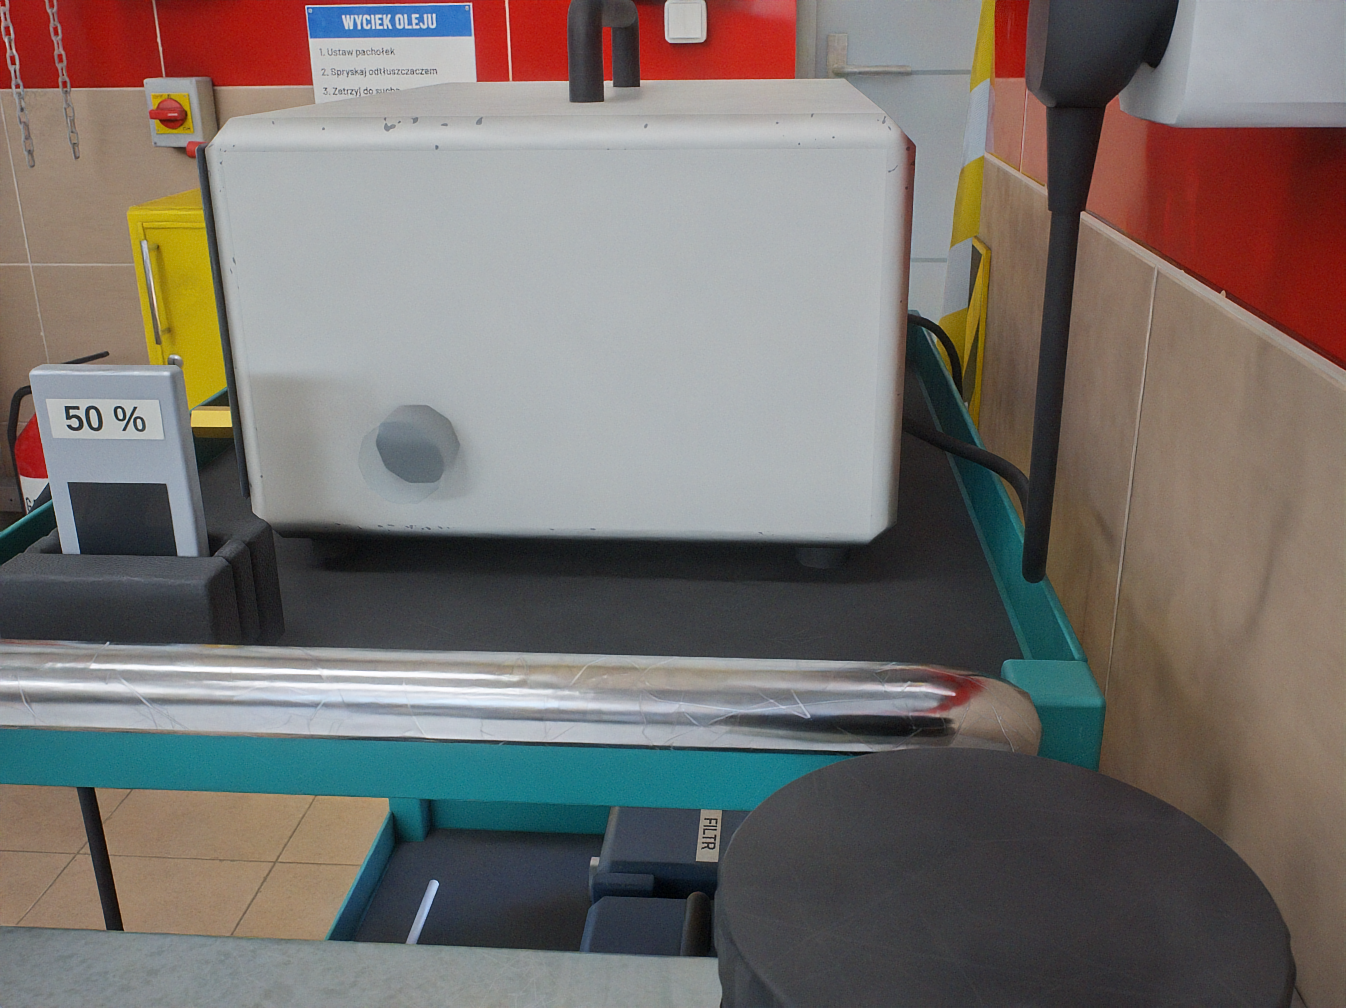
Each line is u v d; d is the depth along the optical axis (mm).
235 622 455
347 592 544
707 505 537
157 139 2167
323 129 504
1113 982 214
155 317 1943
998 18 850
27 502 2334
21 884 1857
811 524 536
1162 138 480
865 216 491
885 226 493
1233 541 399
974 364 900
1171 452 463
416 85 2169
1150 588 486
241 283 520
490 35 2135
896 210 494
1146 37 299
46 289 2350
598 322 514
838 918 231
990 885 239
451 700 326
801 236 496
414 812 1083
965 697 320
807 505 534
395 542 597
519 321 516
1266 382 374
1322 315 336
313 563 575
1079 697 391
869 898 236
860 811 262
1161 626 471
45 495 581
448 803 1105
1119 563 530
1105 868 243
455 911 1005
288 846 1937
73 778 429
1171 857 246
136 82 2207
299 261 515
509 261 508
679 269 504
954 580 549
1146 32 299
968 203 926
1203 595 426
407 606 530
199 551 459
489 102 596
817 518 535
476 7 2121
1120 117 540
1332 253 331
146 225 1932
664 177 492
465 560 576
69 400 441
